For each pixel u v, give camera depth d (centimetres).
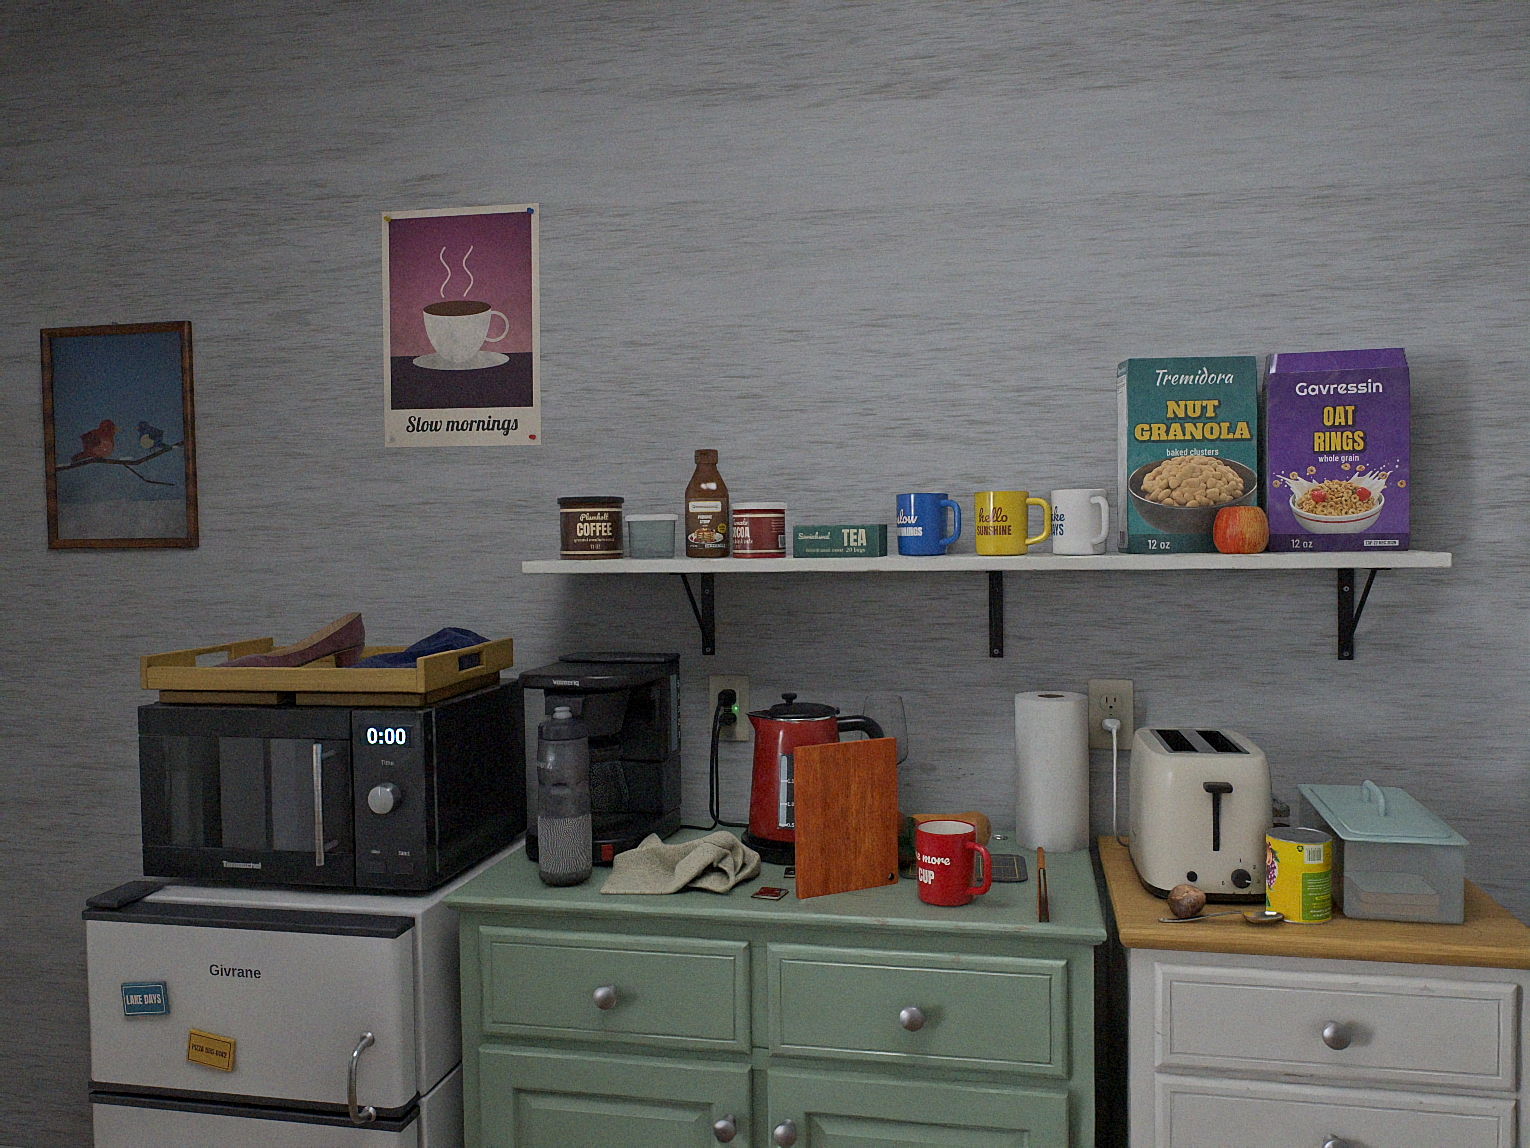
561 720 164.9
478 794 181.3
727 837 165.1
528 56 204.5
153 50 219.0
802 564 176.5
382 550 213.6
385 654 187.2
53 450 225.5
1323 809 159.9
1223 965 144.0
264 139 215.2
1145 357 186.1
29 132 224.9
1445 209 176.8
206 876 172.6
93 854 228.3
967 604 193.1
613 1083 157.3
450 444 210.0
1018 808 182.3
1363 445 170.1
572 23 202.7
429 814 166.4
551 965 159.3
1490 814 178.7
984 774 193.6
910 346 193.4
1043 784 178.2
